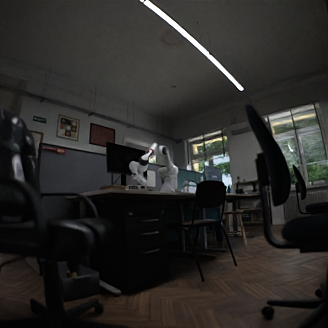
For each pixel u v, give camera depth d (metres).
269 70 4.354
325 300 0.603
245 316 0.848
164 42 3.542
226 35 3.363
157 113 6.575
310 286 1.009
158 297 1.204
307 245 0.570
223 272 1.634
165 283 1.473
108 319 0.894
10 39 2.784
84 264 1.507
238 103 5.761
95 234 0.658
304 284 1.066
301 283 1.095
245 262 1.856
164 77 4.691
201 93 5.463
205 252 2.526
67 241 0.541
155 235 1.548
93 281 1.228
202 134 6.497
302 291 0.975
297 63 3.979
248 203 5.266
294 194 4.496
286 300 0.761
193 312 0.968
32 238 0.537
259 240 2.929
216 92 5.417
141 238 1.441
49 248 0.533
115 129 5.518
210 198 1.784
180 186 3.206
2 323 0.527
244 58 3.996
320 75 4.181
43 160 1.732
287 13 2.654
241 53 3.843
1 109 0.769
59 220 0.583
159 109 6.310
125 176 2.257
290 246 0.605
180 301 1.126
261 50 3.702
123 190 1.377
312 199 4.075
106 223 0.818
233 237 3.543
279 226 4.245
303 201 4.293
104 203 1.788
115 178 2.328
